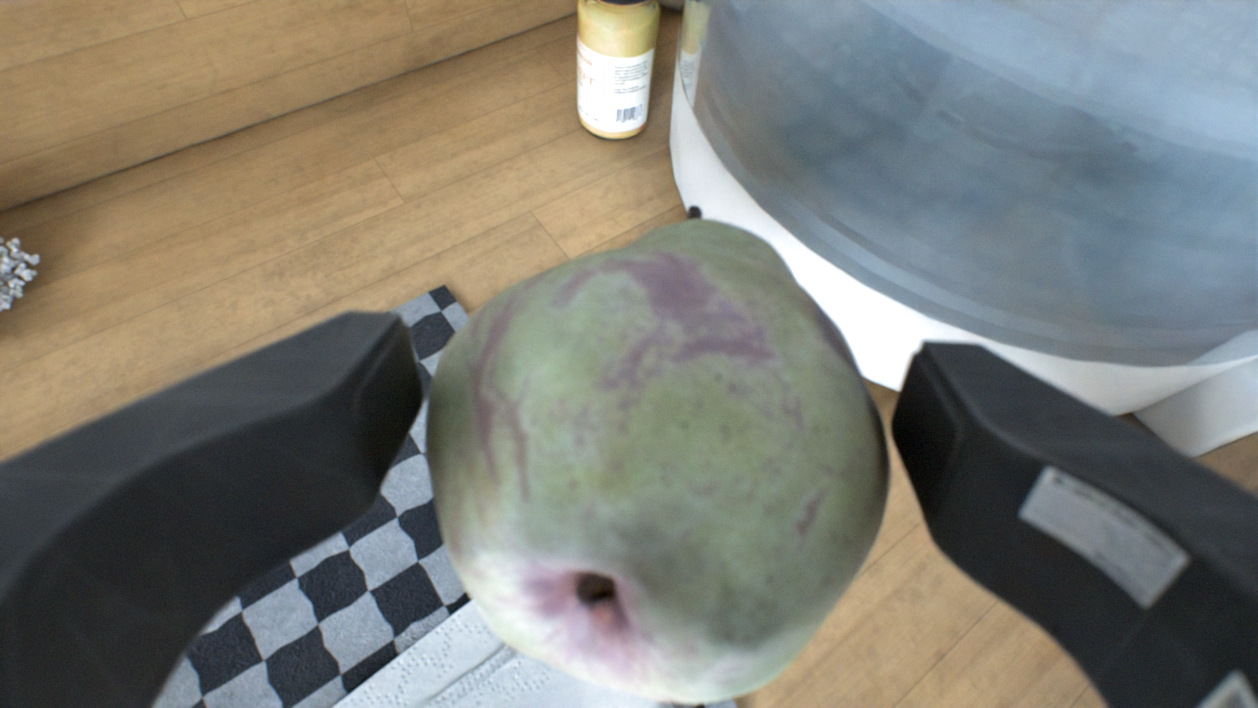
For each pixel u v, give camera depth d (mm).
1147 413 284
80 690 57
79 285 301
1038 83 300
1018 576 76
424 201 343
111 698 61
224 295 304
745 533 77
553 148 371
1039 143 279
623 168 367
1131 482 66
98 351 284
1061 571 72
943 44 311
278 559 80
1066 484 68
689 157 304
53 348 284
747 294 93
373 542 248
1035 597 75
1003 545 76
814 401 85
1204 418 265
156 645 68
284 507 77
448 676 225
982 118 284
